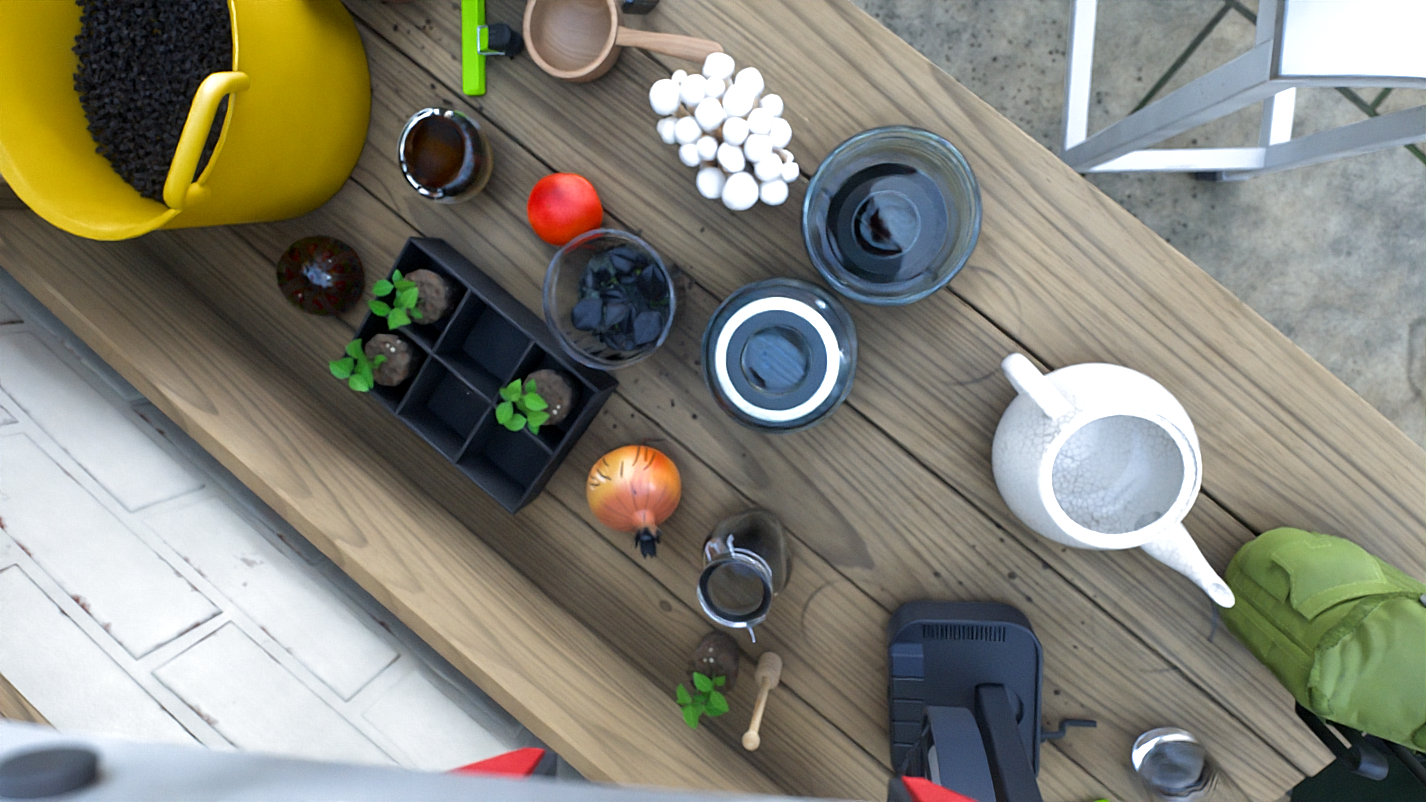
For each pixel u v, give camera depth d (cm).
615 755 52.9
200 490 56.2
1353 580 38.9
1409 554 46.6
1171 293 46.8
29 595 41.6
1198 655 51.2
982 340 50.3
